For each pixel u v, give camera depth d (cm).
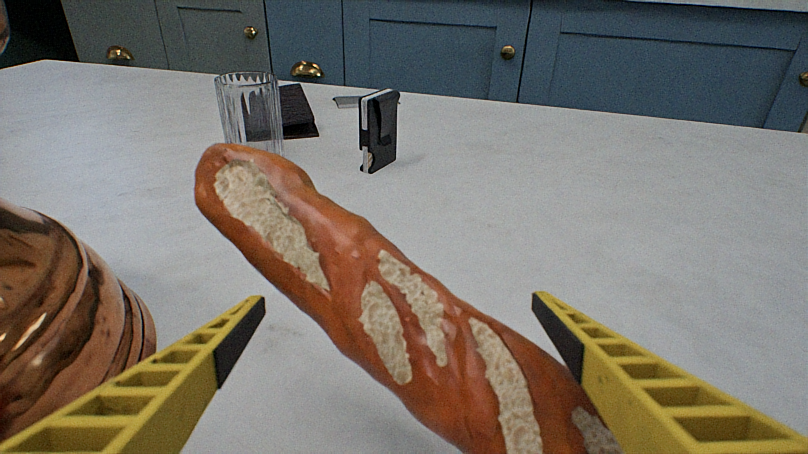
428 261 38.0
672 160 58.5
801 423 25.4
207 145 58.8
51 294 22.2
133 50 137.4
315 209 15.5
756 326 32.2
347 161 55.4
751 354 29.8
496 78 112.3
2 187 47.4
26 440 7.8
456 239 41.0
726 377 28.1
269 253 15.2
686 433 7.8
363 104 48.6
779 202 49.1
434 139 62.7
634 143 63.5
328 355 29.0
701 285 36.1
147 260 37.1
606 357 10.7
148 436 8.4
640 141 64.3
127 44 137.0
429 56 115.0
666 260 39.0
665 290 35.5
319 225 15.2
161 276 35.4
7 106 71.0
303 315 32.1
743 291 35.6
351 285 14.4
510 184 51.1
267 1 118.7
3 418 18.8
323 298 14.6
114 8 132.2
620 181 52.6
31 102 73.0
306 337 30.3
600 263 38.4
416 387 13.5
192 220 42.7
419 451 23.5
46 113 68.4
